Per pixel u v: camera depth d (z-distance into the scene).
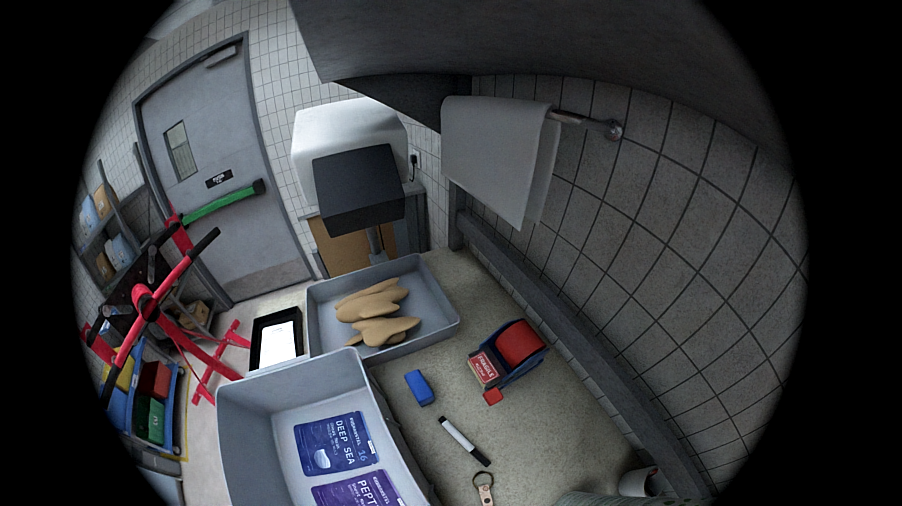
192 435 0.506
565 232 0.363
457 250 0.744
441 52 0.192
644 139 0.174
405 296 0.587
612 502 0.099
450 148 0.412
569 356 0.418
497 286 0.619
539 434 0.309
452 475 0.261
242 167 1.029
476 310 0.557
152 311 0.253
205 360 0.489
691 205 0.142
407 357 0.457
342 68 0.221
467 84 0.410
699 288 0.146
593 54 0.103
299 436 0.283
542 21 0.075
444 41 0.147
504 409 0.360
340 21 0.075
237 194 1.063
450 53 0.197
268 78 0.752
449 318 0.513
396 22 0.094
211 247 1.167
